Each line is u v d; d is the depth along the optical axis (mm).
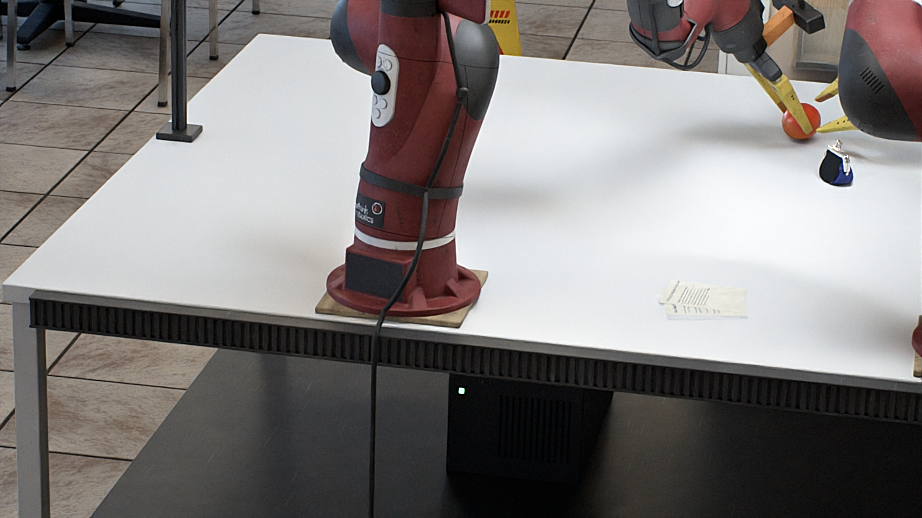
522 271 3679
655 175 4089
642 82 4555
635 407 4486
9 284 3571
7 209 5984
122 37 7329
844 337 3488
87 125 6580
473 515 4078
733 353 3424
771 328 3509
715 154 4196
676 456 4305
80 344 5258
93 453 4782
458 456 4213
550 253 3750
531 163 4124
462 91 3428
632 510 4112
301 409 4433
